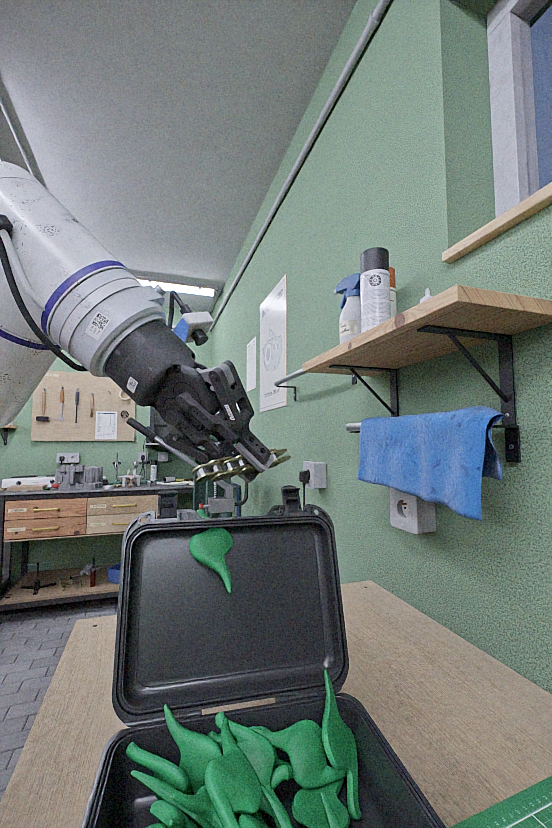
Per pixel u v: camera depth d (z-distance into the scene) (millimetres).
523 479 587
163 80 1373
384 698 524
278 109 1493
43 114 1516
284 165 1731
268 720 404
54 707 506
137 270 2897
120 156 1739
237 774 323
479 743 446
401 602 838
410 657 624
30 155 1733
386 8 975
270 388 1842
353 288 921
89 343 320
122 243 2503
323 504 1258
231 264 2799
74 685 552
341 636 461
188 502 3615
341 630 464
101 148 1691
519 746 442
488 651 639
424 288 812
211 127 1578
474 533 672
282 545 507
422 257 821
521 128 762
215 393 350
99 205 2100
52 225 321
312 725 402
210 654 446
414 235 848
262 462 351
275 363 1777
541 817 356
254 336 2171
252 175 1863
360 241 1071
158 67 1325
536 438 568
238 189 1966
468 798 378
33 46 1255
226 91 1416
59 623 2576
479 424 538
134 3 1132
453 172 768
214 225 2294
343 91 1193
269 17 1169
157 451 3558
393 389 895
